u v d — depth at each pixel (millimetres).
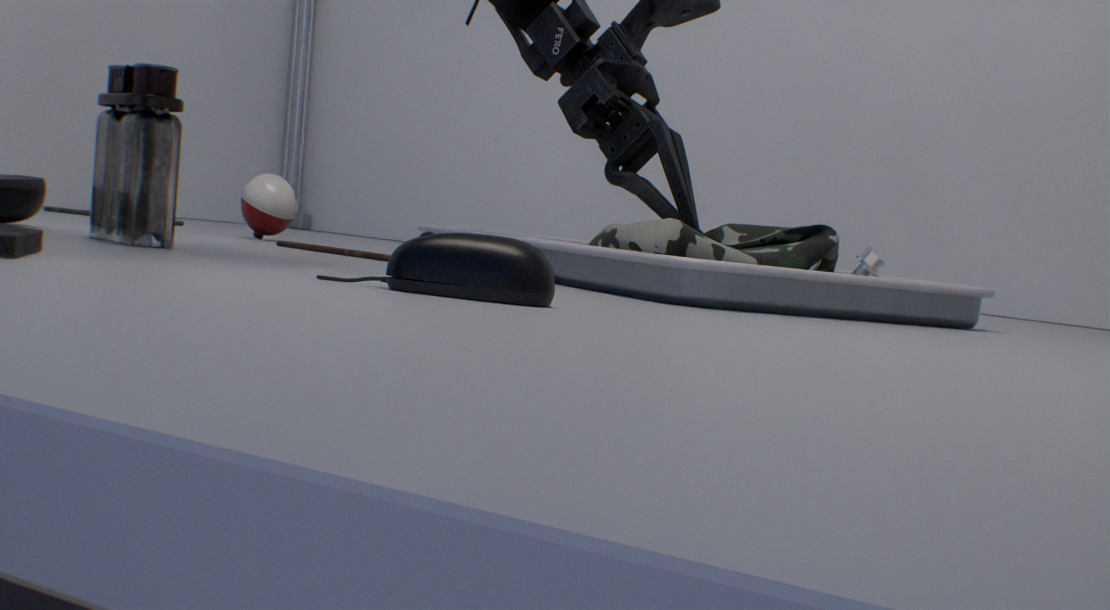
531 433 292
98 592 251
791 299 940
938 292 992
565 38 1089
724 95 1560
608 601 197
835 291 957
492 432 287
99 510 251
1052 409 472
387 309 596
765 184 1534
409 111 1787
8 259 650
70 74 1592
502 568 207
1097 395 552
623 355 499
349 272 873
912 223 1448
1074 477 314
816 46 1505
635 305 852
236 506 234
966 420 408
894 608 178
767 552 203
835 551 208
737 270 906
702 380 441
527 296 724
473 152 1735
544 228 1680
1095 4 1358
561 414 326
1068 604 191
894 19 1461
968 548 221
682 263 900
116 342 372
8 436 265
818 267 1078
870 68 1474
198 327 434
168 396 288
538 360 447
